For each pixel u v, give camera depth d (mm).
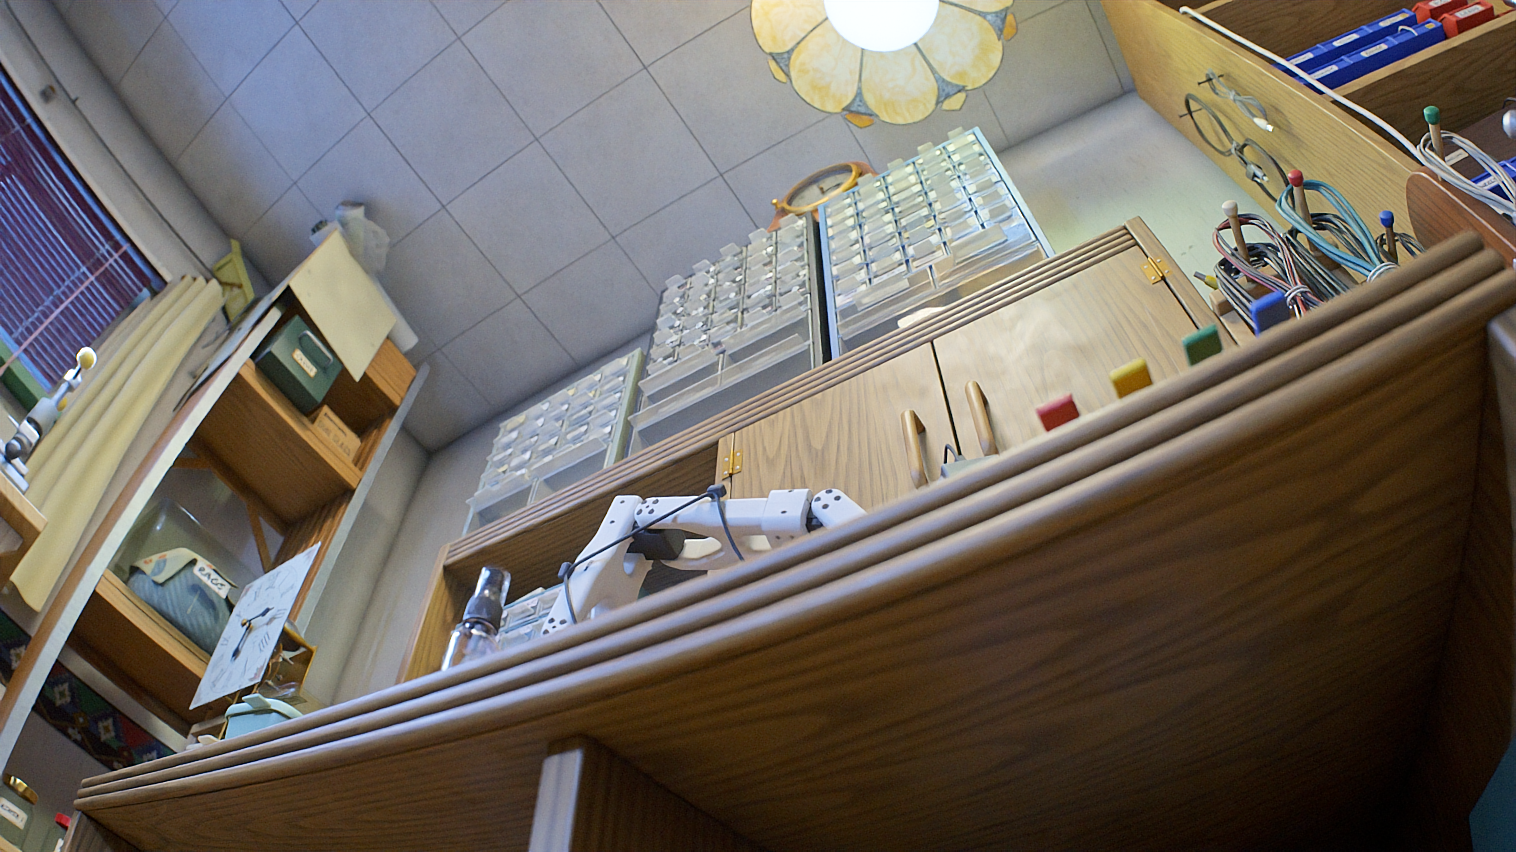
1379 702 319
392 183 1843
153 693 1164
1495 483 205
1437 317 190
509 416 2234
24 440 774
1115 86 1679
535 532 1116
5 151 1212
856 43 1318
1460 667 272
